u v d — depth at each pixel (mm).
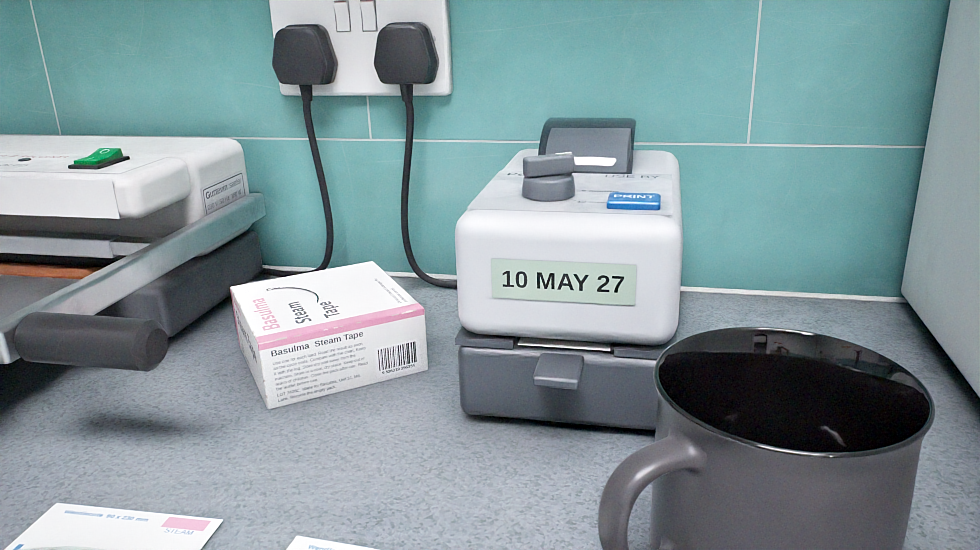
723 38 553
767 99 561
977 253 434
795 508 262
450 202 642
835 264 592
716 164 585
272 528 361
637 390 411
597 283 393
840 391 328
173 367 521
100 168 518
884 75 540
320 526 362
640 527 355
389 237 665
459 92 608
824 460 251
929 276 508
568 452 413
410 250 637
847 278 594
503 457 410
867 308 581
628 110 585
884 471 259
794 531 264
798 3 535
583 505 371
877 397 312
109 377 510
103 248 535
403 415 454
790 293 606
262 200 625
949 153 484
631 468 274
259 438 435
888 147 555
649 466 272
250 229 692
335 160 651
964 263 452
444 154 628
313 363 468
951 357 464
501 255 400
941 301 485
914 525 351
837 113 555
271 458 416
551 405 425
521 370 421
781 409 347
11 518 374
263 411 463
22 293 518
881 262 585
